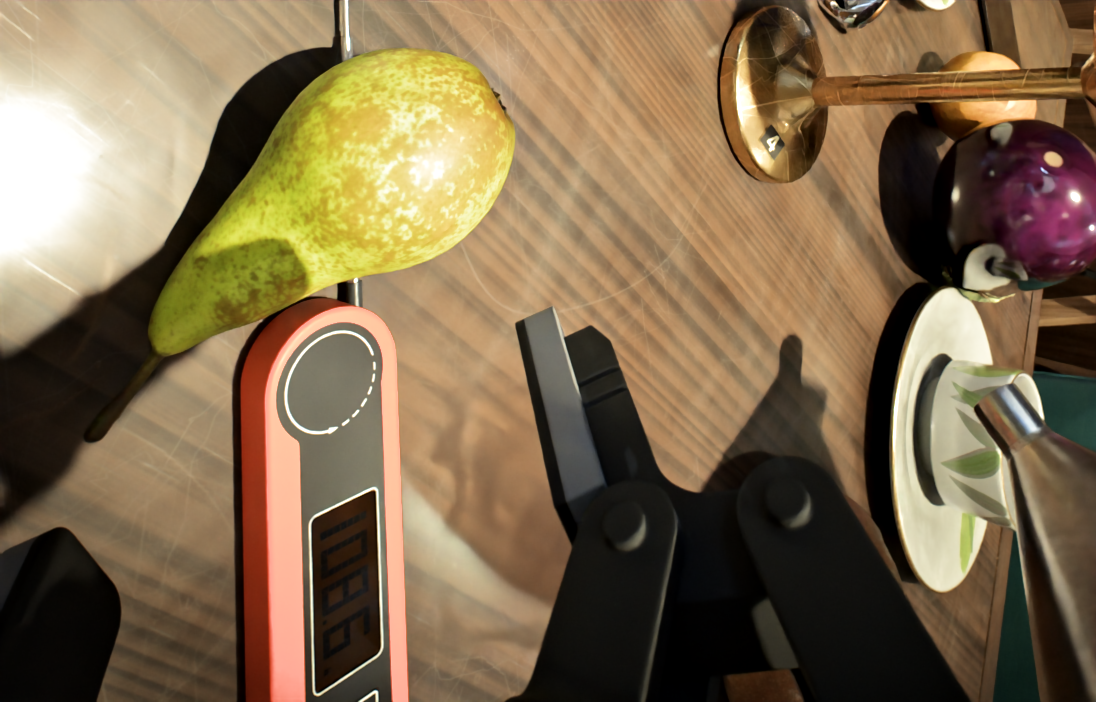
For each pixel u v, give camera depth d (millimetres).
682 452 329
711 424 345
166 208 196
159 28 200
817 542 82
